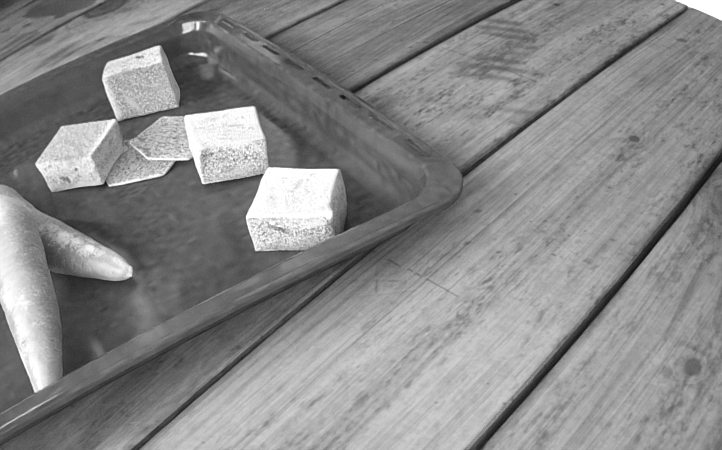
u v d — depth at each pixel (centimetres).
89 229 52.9
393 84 59.2
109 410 43.6
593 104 55.3
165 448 41.6
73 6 80.0
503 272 45.7
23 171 59.0
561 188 49.6
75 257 48.1
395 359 42.9
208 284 47.9
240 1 73.0
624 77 57.6
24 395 45.0
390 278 46.4
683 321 42.1
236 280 47.8
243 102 59.8
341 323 44.9
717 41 61.8
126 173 55.7
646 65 58.8
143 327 46.6
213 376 44.1
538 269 45.5
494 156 52.2
